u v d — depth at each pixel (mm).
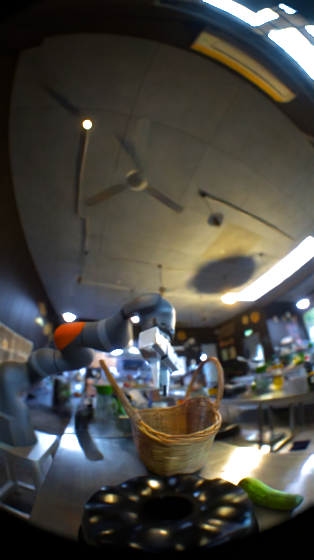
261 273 4970
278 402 622
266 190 2563
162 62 1013
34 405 2194
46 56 617
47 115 1420
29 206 2636
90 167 2241
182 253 4020
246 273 4906
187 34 467
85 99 1366
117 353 5044
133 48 813
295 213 2928
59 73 932
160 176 2460
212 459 240
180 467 196
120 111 1590
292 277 5098
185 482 98
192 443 222
